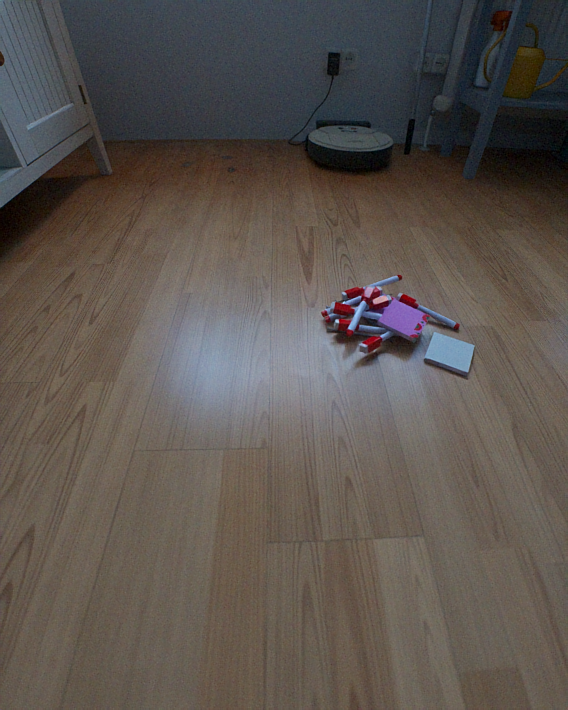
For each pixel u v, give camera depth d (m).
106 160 1.202
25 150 0.808
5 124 0.744
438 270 0.834
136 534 0.420
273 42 1.288
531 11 1.143
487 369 0.616
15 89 0.779
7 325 0.674
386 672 0.335
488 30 1.183
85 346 0.638
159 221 0.982
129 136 1.500
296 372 0.604
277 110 1.454
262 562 0.402
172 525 0.428
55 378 0.585
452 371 0.611
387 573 0.396
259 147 1.465
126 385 0.577
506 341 0.667
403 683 0.329
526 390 0.585
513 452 0.504
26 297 0.736
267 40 1.283
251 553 0.409
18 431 0.513
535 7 1.133
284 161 1.347
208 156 1.375
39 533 0.417
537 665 0.337
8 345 0.636
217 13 1.221
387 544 0.417
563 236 0.978
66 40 0.954
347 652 0.346
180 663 0.337
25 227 0.953
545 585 0.386
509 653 0.344
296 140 1.533
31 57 0.830
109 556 0.402
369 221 1.004
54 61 0.918
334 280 0.795
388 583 0.389
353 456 0.497
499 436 0.522
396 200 1.112
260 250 0.880
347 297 0.731
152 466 0.481
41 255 0.852
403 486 0.468
